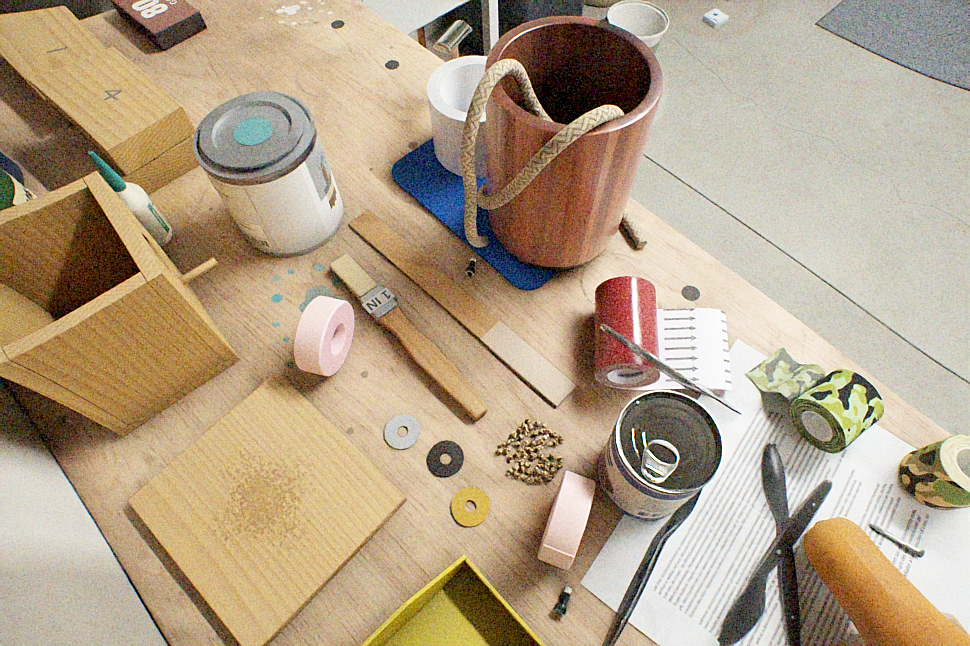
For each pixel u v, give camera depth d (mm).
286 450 492
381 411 521
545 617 443
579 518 412
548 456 503
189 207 631
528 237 533
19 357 382
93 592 405
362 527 462
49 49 692
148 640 418
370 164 662
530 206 495
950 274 1677
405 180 644
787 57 2135
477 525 475
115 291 404
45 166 658
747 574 457
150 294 418
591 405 525
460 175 647
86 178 454
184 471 482
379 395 528
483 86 426
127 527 471
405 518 477
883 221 1769
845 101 2025
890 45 2161
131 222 443
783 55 2140
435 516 478
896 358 1546
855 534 428
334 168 658
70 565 406
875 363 1539
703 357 536
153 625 439
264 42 765
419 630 435
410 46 760
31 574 371
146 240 482
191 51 756
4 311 427
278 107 532
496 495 487
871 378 540
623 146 439
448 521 477
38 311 484
